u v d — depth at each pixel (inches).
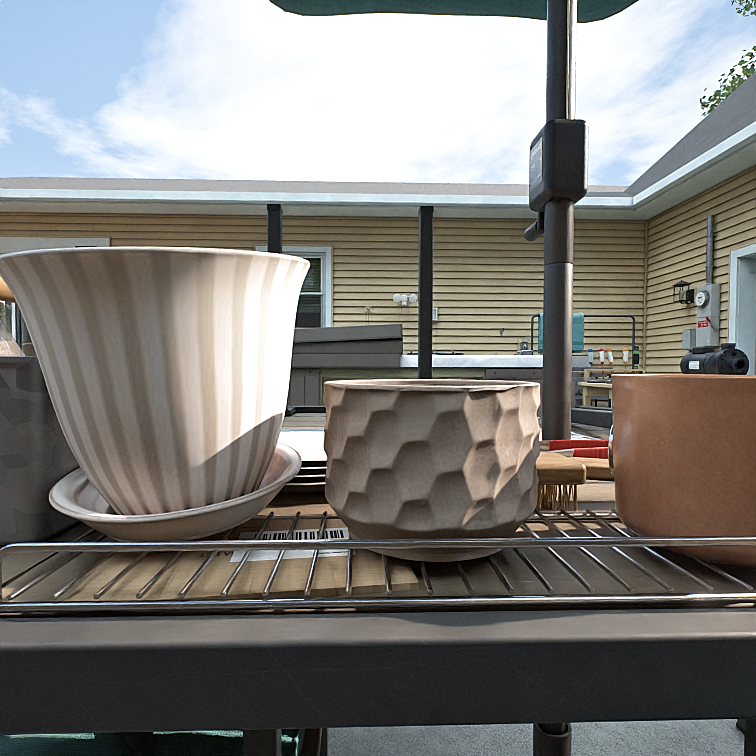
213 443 11.02
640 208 245.38
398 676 8.10
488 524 9.95
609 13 59.29
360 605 9.02
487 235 263.82
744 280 202.09
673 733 42.62
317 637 8.16
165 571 10.12
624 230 266.21
